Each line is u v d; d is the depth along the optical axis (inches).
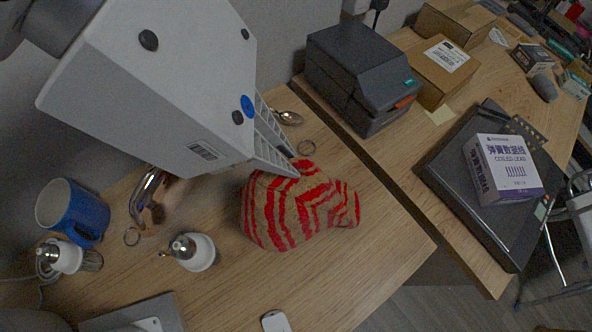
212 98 3.13
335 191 9.57
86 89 2.04
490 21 19.10
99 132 2.74
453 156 14.24
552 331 30.23
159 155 3.49
